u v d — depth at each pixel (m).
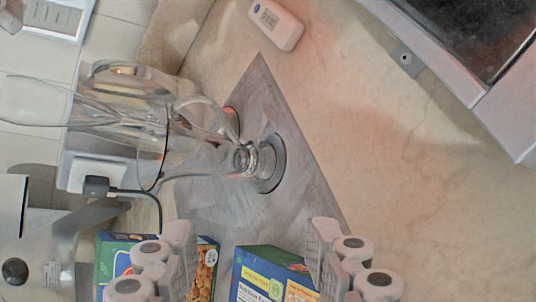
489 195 0.150
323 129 0.259
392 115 0.209
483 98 0.110
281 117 0.303
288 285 0.209
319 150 0.260
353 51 0.244
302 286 0.198
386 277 0.090
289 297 0.206
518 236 0.133
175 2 0.459
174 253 0.115
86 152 0.450
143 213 0.610
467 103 0.115
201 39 0.498
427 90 0.189
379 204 0.207
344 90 0.246
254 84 0.350
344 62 0.250
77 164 0.445
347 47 0.249
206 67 0.463
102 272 0.283
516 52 0.099
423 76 0.192
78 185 0.479
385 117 0.213
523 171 0.136
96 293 0.289
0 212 0.484
